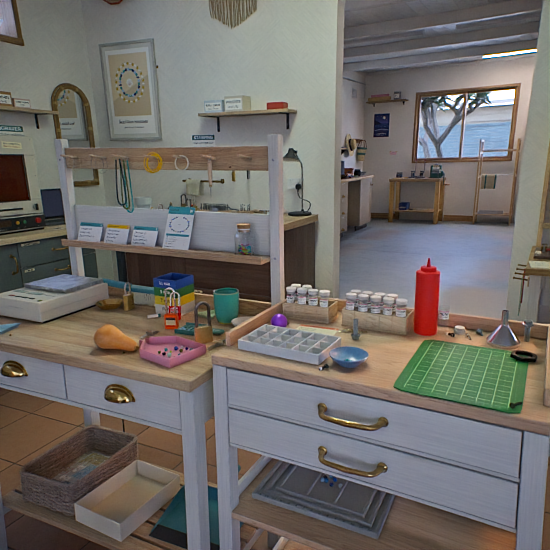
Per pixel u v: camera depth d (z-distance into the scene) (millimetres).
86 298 1761
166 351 1368
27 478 1750
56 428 2591
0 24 3668
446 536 1180
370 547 1147
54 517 1704
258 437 1169
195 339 1419
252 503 1286
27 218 3200
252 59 3519
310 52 3327
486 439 930
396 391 987
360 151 9776
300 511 1247
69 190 1896
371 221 9890
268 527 1215
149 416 1324
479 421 931
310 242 3492
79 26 4065
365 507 1247
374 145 10049
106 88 4126
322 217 3539
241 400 1168
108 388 1358
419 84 9450
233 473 1248
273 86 3492
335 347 1182
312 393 1076
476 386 998
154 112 3969
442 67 9217
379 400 1009
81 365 1351
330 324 1367
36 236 3130
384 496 1298
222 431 1214
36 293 1710
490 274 5546
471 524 1217
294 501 1276
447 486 984
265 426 1153
